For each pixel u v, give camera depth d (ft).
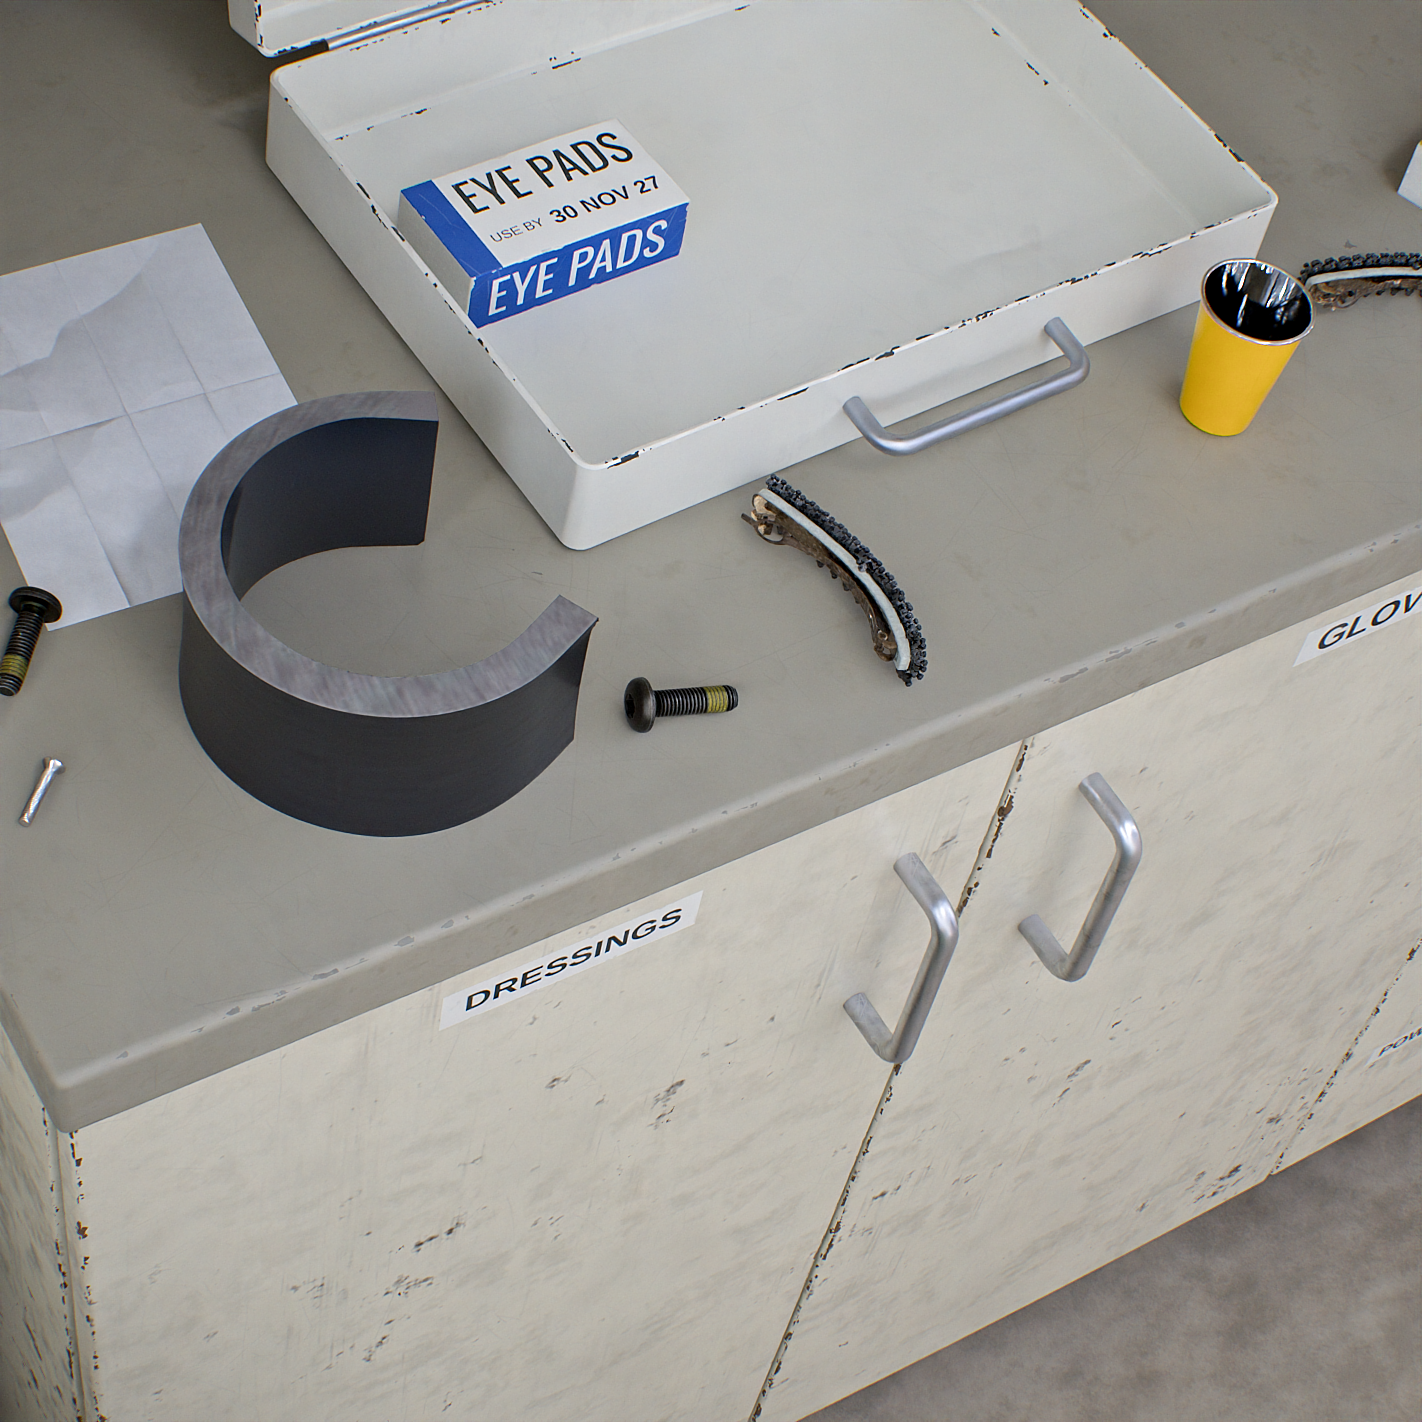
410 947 3.294
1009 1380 6.330
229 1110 3.475
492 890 3.343
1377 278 4.111
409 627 3.547
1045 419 3.907
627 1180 4.314
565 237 3.812
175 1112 3.407
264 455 3.365
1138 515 3.829
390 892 3.322
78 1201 3.461
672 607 3.624
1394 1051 6.075
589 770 3.462
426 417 3.438
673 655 3.580
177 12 4.152
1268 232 4.202
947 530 3.764
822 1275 5.157
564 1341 4.723
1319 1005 5.508
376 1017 3.490
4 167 3.917
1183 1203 6.091
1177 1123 5.600
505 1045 3.736
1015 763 3.927
